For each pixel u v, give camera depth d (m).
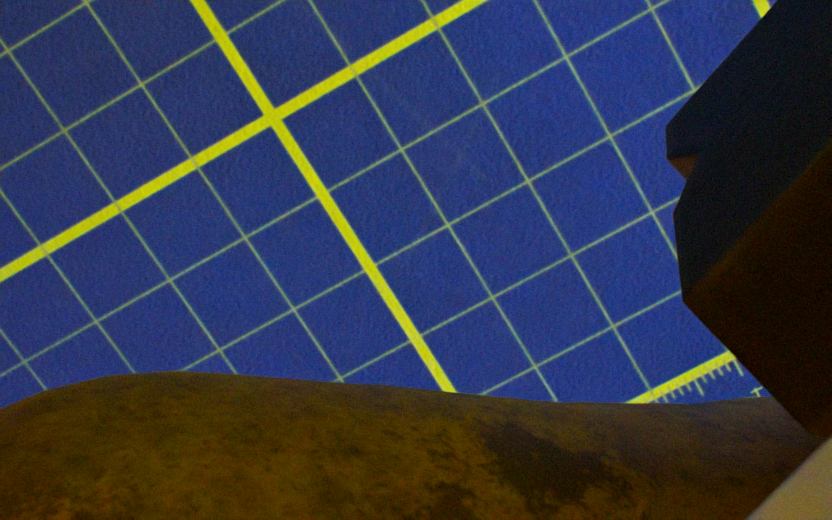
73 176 0.239
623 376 0.254
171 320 0.250
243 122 0.236
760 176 0.078
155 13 0.229
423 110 0.235
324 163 0.239
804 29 0.083
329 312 0.249
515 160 0.238
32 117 0.235
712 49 0.231
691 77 0.233
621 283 0.247
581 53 0.231
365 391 0.086
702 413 0.093
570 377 0.254
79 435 0.081
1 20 0.229
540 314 0.249
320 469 0.079
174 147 0.237
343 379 0.254
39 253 0.245
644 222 0.243
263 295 0.248
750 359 0.078
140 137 0.237
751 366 0.078
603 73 0.233
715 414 0.093
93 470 0.078
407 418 0.083
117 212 0.242
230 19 0.229
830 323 0.077
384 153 0.238
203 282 0.247
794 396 0.078
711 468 0.087
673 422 0.090
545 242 0.244
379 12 0.229
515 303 0.248
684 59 0.232
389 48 0.231
